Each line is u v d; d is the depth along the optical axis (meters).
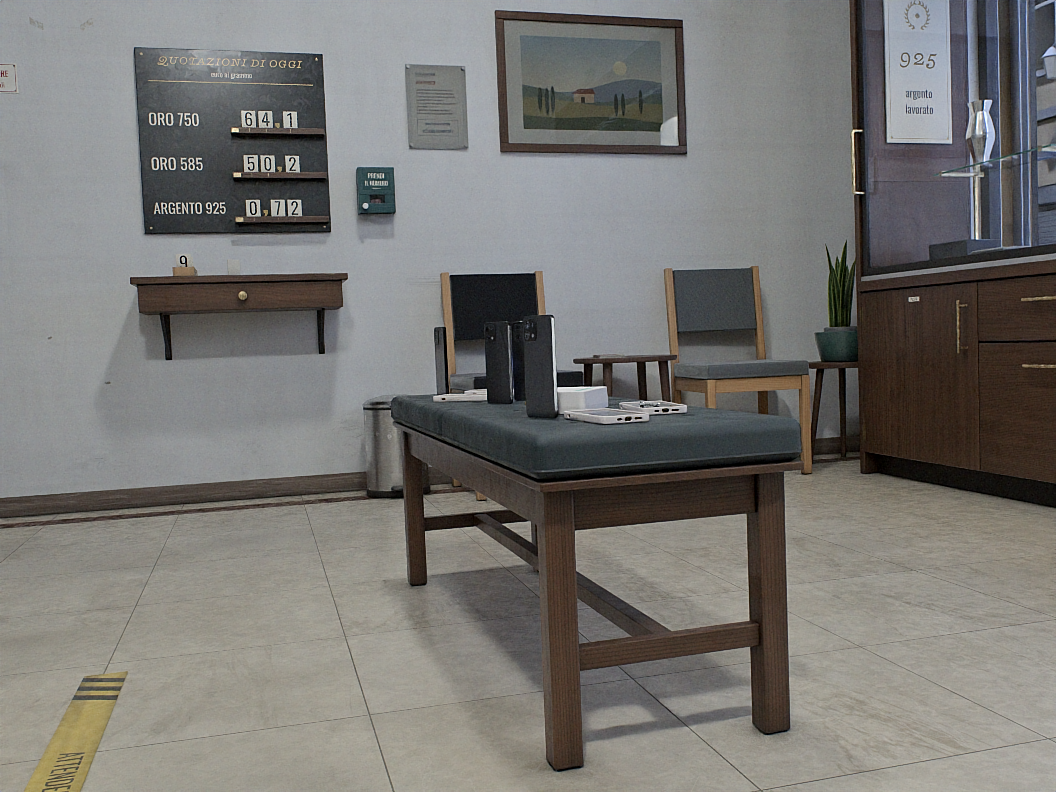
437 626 2.036
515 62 4.114
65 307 3.701
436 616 2.111
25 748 1.478
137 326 3.771
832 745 1.377
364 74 3.962
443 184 4.064
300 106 3.882
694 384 4.016
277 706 1.614
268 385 3.909
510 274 4.077
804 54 4.482
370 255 3.996
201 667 1.829
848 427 4.618
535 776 1.317
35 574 2.676
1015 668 1.652
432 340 4.077
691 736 1.428
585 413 1.481
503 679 1.701
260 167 3.851
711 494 1.388
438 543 2.883
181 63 3.758
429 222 4.055
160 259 3.784
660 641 1.374
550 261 4.199
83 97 3.689
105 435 3.755
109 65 3.708
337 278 3.660
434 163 4.051
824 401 4.579
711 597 2.176
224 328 3.856
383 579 2.465
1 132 3.619
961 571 2.314
